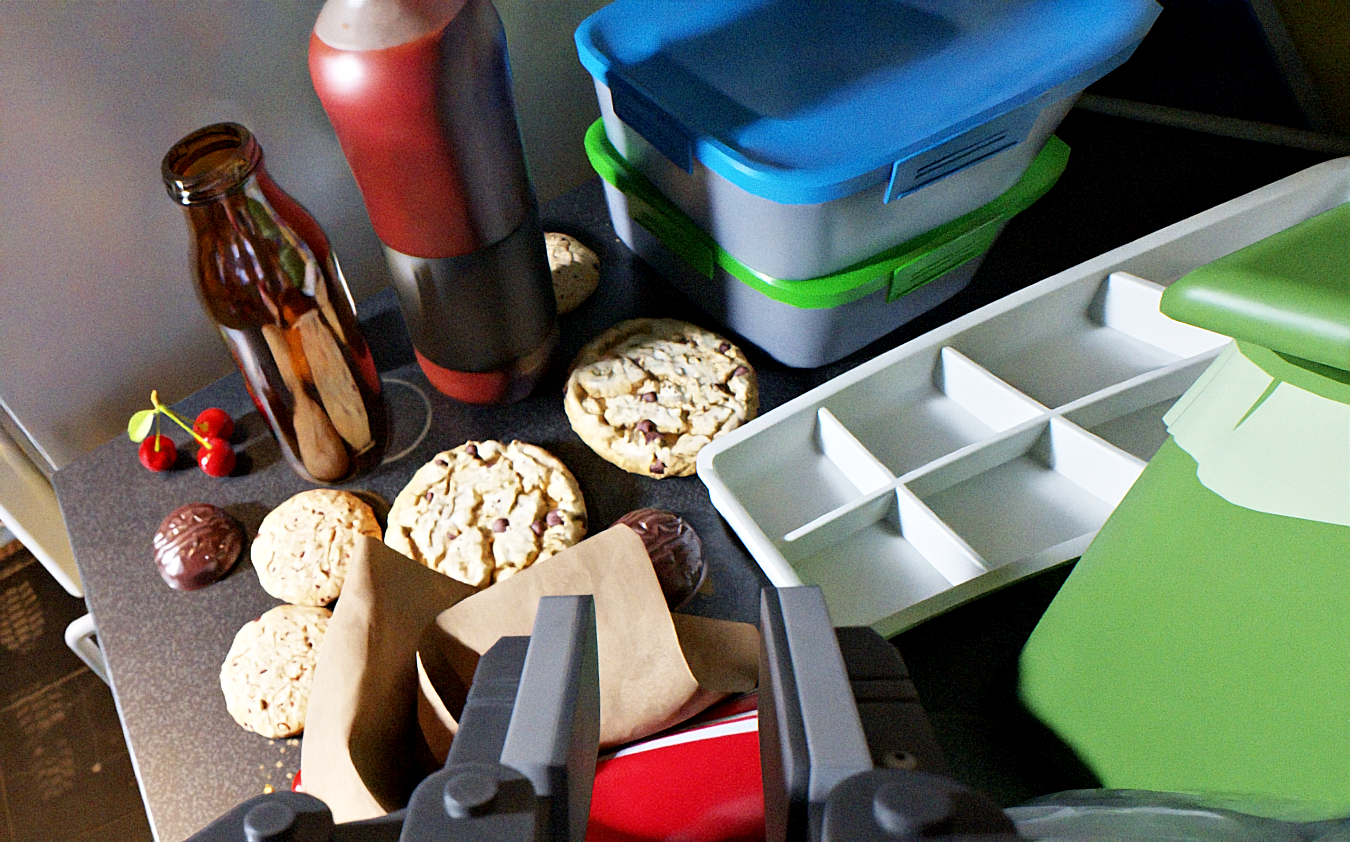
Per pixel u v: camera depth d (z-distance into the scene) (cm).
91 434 68.4
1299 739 19.1
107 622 54.3
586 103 53.4
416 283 42.0
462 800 7.9
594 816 30.1
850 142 29.8
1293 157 32.5
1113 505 29.1
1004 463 31.7
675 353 41.5
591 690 10.3
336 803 33.9
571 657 9.5
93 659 93.6
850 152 29.6
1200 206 33.1
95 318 61.1
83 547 58.4
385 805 31.7
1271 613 17.9
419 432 49.7
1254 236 30.9
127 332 62.3
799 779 6.8
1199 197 33.3
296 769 43.6
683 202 38.7
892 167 28.7
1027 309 32.2
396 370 52.7
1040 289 31.9
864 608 32.2
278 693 44.8
